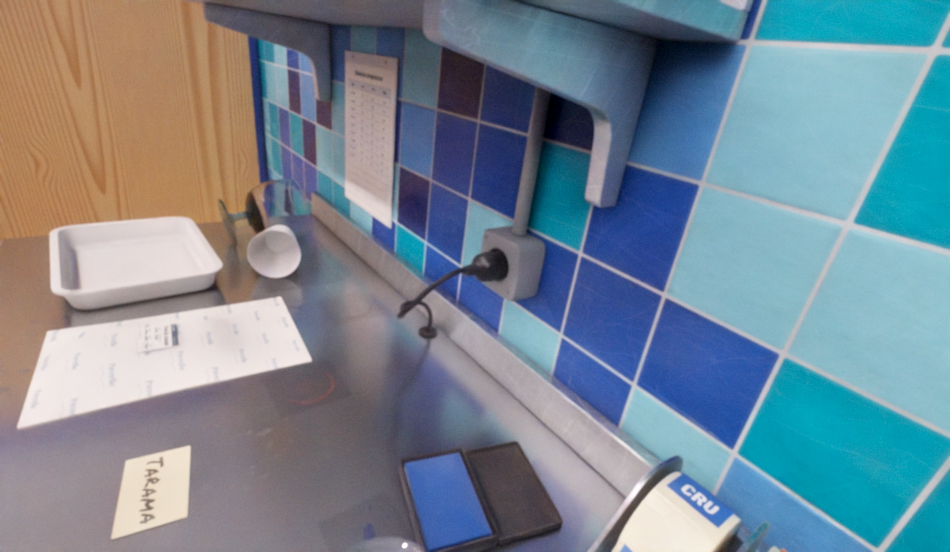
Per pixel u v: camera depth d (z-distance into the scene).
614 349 0.491
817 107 0.315
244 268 0.854
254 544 0.393
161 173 1.360
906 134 0.281
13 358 0.560
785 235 0.343
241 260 0.883
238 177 1.492
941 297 0.281
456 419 0.563
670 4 0.278
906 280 0.293
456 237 0.697
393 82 0.760
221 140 1.420
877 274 0.304
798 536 0.372
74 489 0.417
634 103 0.405
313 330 0.699
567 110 0.487
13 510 0.393
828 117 0.311
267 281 0.820
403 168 0.793
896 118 0.284
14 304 0.660
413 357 0.669
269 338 0.663
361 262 0.946
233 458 0.470
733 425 0.400
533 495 0.472
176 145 1.354
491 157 0.600
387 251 0.864
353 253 0.983
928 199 0.278
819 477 0.352
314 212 1.159
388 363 0.648
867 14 0.286
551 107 0.504
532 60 0.317
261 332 0.674
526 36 0.306
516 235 0.557
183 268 0.819
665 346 0.441
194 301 0.729
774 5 0.324
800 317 0.344
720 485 0.419
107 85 1.208
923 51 0.270
